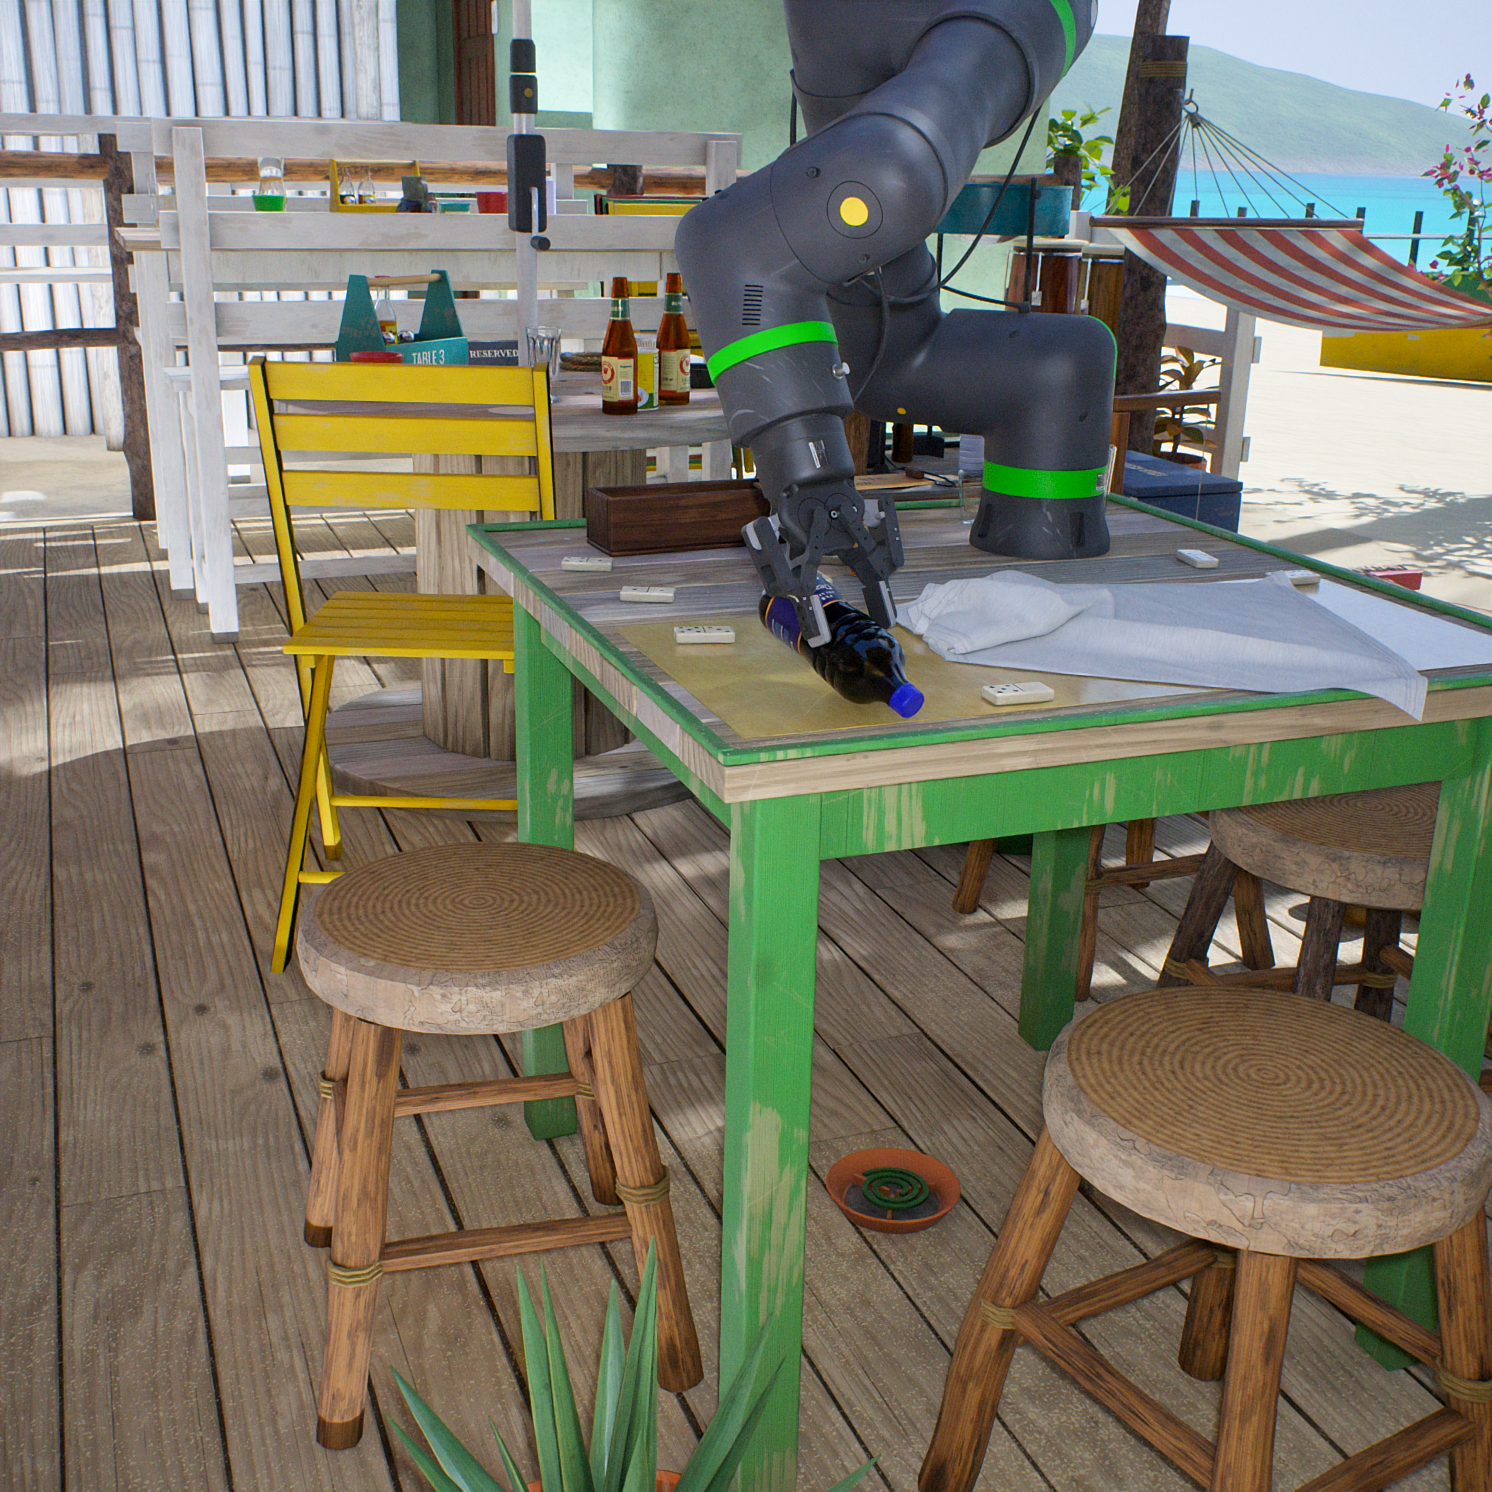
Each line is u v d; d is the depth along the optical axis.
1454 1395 1.427
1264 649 1.506
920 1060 2.348
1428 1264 1.729
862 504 1.384
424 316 3.504
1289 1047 1.442
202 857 2.963
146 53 6.820
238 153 3.966
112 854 2.968
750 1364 1.169
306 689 2.779
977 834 1.396
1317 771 1.503
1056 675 1.463
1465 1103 1.362
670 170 5.880
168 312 4.012
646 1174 1.657
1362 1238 1.245
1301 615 1.667
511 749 3.321
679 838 3.091
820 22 1.634
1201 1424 1.681
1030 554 1.892
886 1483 1.603
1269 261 4.708
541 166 3.155
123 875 2.884
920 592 1.738
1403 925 2.801
